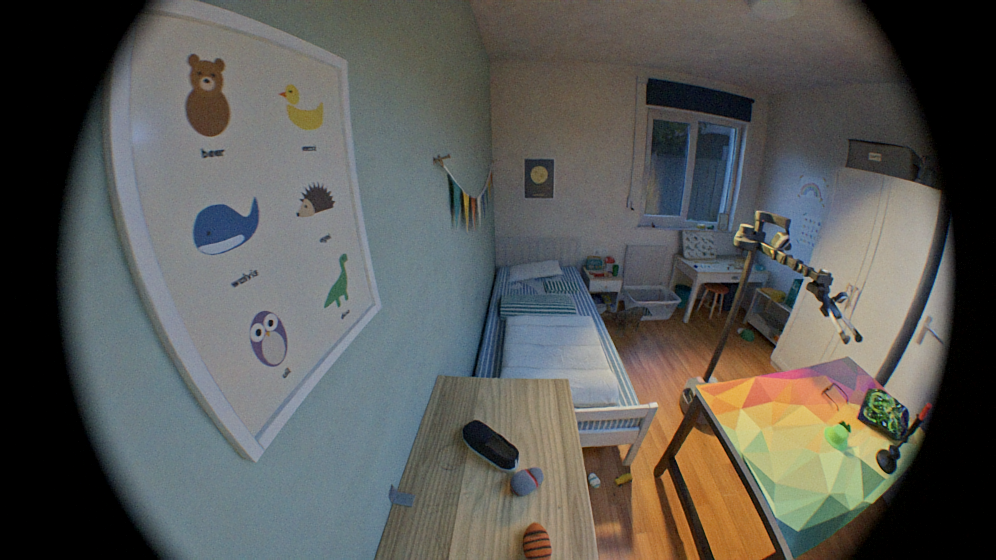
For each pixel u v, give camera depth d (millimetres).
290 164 266
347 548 313
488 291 2393
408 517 468
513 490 516
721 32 1212
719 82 2117
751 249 1164
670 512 1027
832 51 824
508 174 2690
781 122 1986
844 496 371
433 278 883
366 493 408
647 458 1348
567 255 2999
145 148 100
